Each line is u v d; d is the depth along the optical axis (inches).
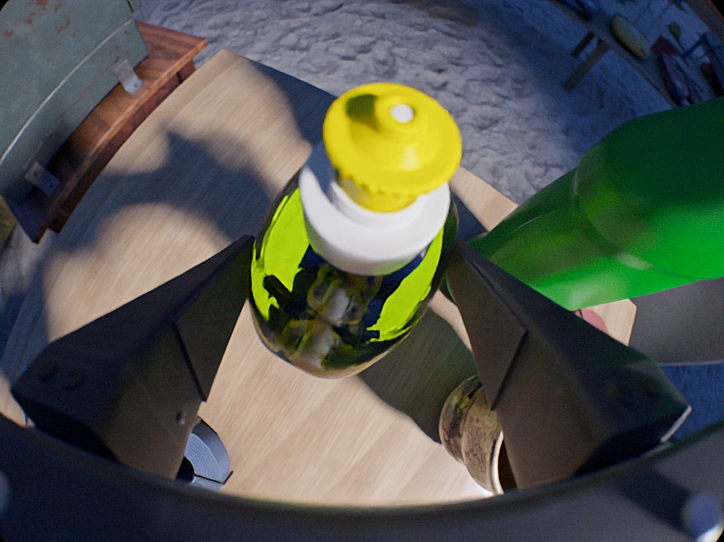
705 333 23.63
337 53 46.99
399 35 49.96
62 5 7.31
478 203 10.69
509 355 2.25
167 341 1.97
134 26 12.60
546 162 46.81
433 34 51.27
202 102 10.46
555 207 4.93
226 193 9.75
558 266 4.96
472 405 6.66
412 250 2.31
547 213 5.12
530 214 5.65
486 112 47.52
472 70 49.83
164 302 2.17
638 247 3.26
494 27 55.16
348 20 49.69
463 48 51.27
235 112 10.48
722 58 67.35
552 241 4.92
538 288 5.89
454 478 8.54
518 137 47.18
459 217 10.47
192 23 46.50
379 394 8.93
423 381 9.15
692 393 41.37
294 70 45.14
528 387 1.98
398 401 8.94
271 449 8.22
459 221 10.44
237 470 7.93
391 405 8.90
